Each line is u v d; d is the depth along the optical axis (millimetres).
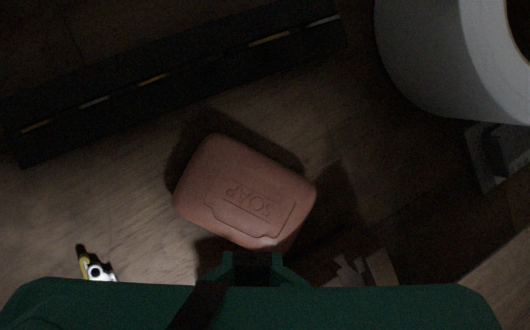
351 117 369
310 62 354
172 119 332
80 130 281
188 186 316
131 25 315
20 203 309
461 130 397
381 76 372
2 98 297
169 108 295
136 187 331
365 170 378
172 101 295
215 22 295
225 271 226
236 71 303
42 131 275
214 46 297
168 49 290
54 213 316
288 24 308
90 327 80
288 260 361
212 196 319
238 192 323
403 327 173
